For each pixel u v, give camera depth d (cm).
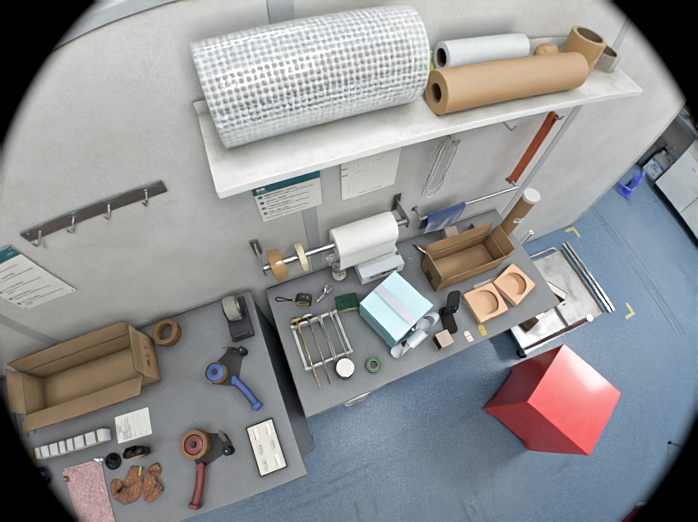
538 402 151.2
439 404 205.2
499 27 75.7
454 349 140.9
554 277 247.8
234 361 130.6
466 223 170.4
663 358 220.2
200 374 127.9
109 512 102.3
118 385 110.9
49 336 112.3
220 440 117.3
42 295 91.7
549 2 72.5
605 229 271.2
